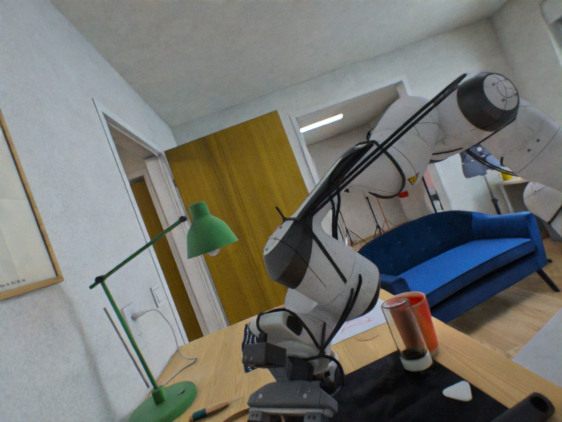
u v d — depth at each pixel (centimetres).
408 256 263.6
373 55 318.4
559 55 285.0
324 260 41.7
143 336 100.2
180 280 271.4
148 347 102.6
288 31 217.7
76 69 130.5
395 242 266.8
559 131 58.3
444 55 328.3
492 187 326.3
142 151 207.7
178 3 156.4
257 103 312.5
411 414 46.2
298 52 252.9
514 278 217.2
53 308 68.1
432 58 327.3
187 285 261.3
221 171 225.7
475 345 56.4
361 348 70.2
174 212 224.5
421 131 50.9
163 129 269.0
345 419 50.3
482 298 208.9
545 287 235.8
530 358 71.7
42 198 78.3
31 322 61.1
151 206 272.1
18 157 73.1
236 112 310.7
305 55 262.6
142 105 224.9
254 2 176.3
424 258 263.4
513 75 332.0
